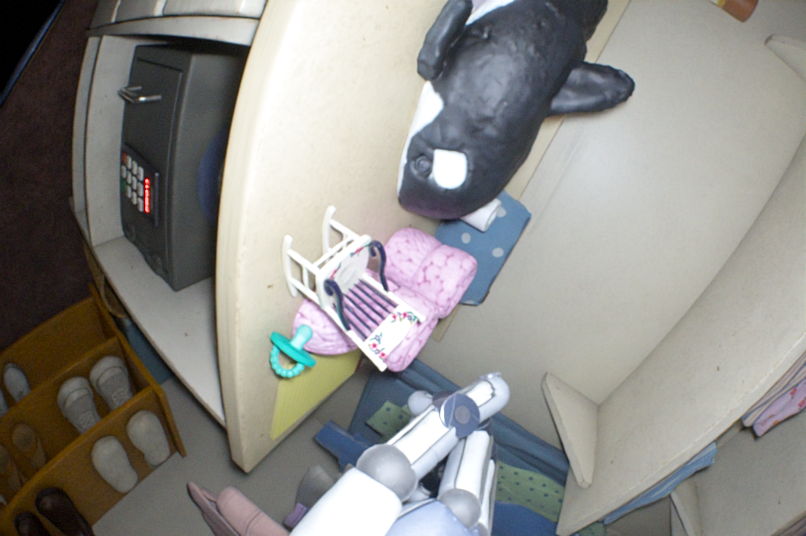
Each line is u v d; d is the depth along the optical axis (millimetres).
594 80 226
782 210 333
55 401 426
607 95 227
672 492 548
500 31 193
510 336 668
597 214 512
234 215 172
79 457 386
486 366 719
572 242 548
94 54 258
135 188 364
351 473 105
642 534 768
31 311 435
